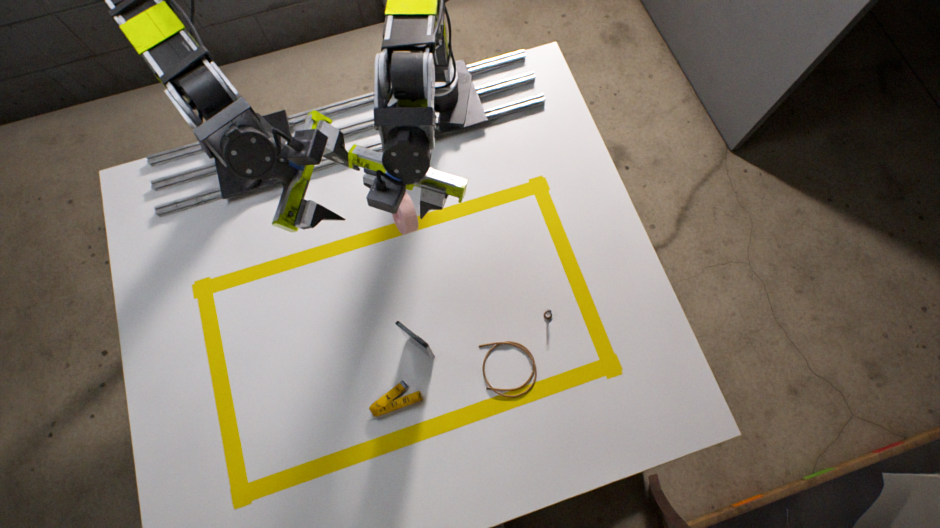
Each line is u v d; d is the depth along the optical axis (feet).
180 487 3.220
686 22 6.447
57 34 5.830
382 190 2.217
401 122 2.028
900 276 5.981
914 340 5.752
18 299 6.000
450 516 3.154
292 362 3.451
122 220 3.782
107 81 6.621
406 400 3.305
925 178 6.363
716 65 6.192
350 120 4.025
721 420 3.311
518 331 3.501
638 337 3.480
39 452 5.478
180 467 3.256
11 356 5.796
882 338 5.763
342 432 3.311
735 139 6.319
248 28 6.567
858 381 5.622
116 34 6.061
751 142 6.542
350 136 3.981
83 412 5.601
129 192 3.852
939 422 5.483
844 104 6.700
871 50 6.956
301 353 3.469
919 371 5.648
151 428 3.330
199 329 3.527
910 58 6.910
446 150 3.935
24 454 5.473
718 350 5.740
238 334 3.513
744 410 5.540
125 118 6.741
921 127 6.585
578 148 3.929
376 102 2.018
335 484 3.216
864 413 5.518
